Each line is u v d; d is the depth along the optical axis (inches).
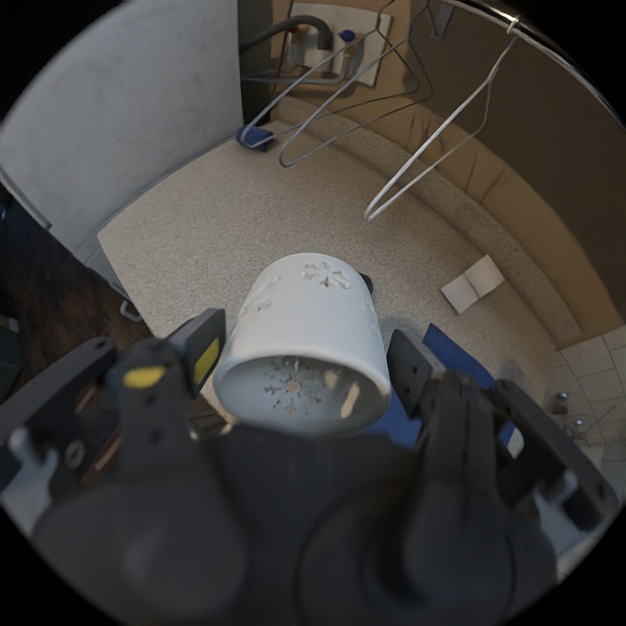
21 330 40.12
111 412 2.03
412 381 3.13
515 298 17.34
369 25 8.48
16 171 5.29
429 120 13.47
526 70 4.99
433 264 17.15
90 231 15.28
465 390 2.20
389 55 10.45
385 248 17.07
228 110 17.94
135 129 12.30
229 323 14.05
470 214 16.73
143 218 16.10
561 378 17.97
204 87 13.77
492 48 5.33
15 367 32.31
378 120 16.45
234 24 9.25
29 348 39.27
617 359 9.93
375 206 18.50
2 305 34.54
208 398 12.46
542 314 16.41
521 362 15.24
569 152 6.84
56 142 7.07
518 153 10.23
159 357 2.10
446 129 13.12
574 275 11.94
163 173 18.27
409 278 16.43
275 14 10.26
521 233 14.44
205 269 15.06
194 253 15.39
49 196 9.37
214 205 16.98
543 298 15.46
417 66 10.09
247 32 13.21
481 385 14.23
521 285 16.87
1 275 43.65
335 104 17.51
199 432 14.15
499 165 12.14
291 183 18.46
